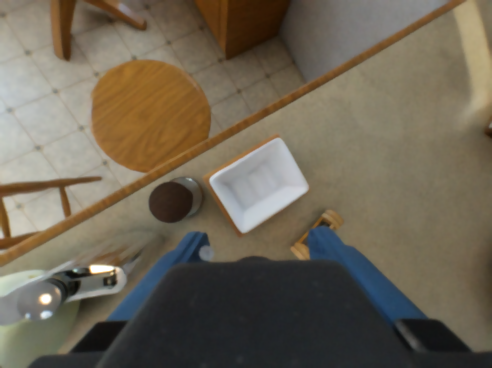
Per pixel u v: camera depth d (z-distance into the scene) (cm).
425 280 34.8
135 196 27.0
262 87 125.4
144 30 114.0
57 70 106.1
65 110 106.2
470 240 36.6
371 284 5.4
